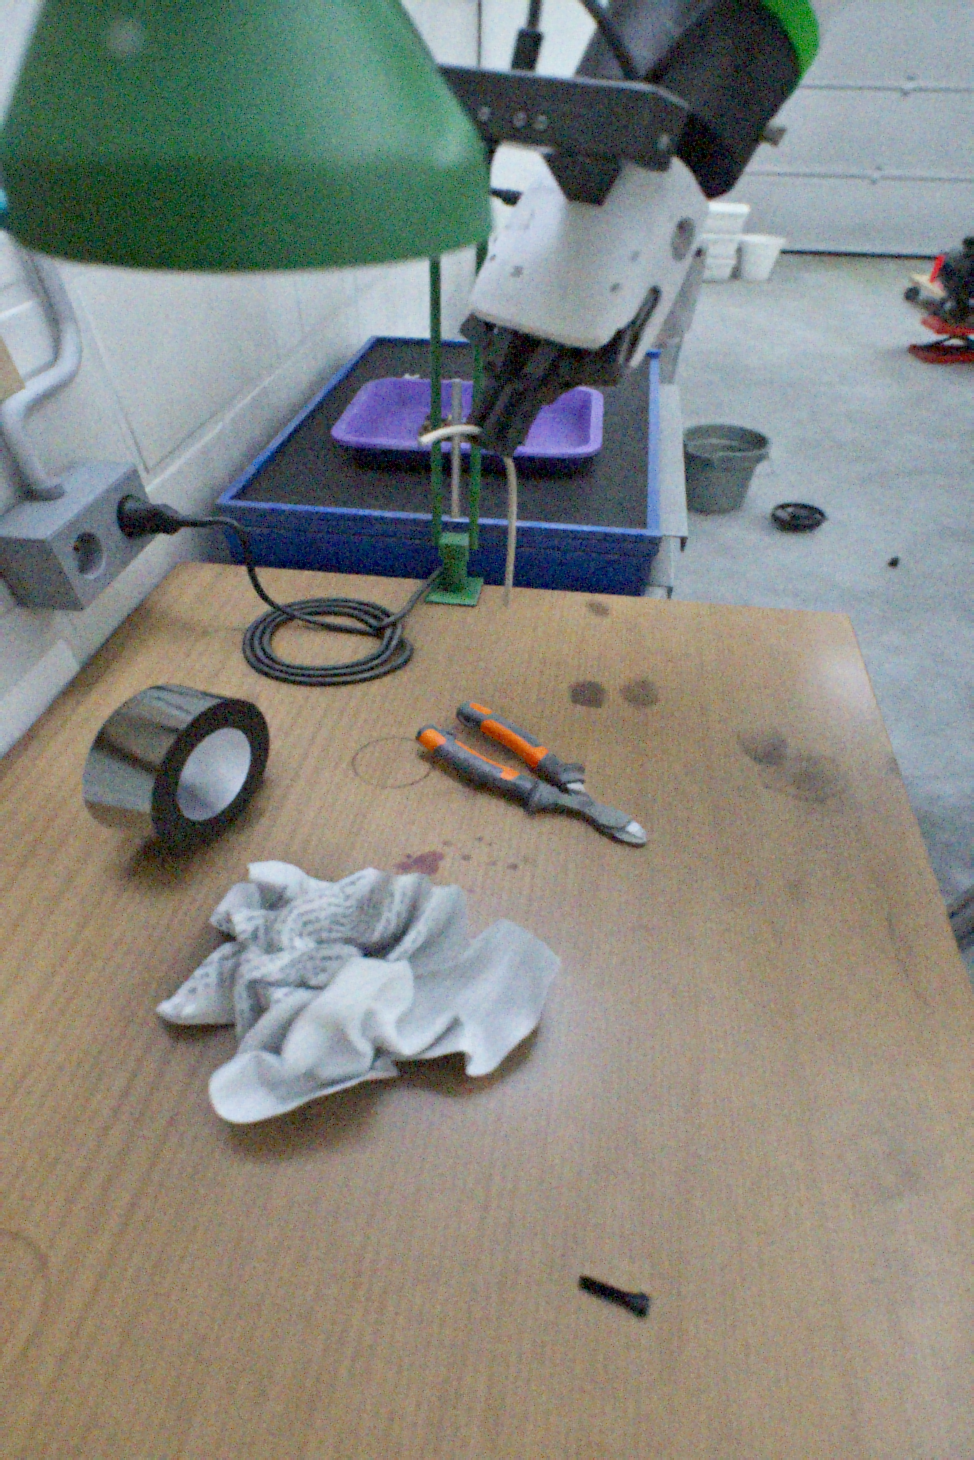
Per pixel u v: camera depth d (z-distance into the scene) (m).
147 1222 0.367
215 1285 0.349
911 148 5.328
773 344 4.203
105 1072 0.420
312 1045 0.381
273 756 0.602
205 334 0.816
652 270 0.387
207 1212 0.371
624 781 0.587
